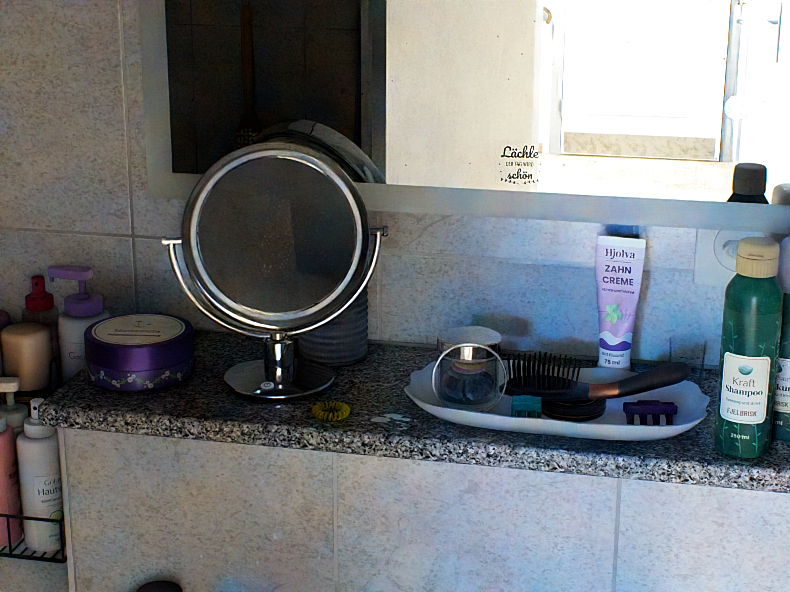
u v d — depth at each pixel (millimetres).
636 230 1391
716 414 1221
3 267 1546
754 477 1195
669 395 1314
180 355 1361
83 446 1345
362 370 1405
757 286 1168
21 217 1524
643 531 1252
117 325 1392
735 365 1189
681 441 1245
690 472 1205
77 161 1491
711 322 1402
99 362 1349
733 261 1370
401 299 1462
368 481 1293
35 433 1377
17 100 1484
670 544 1251
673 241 1386
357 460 1289
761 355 1181
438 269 1444
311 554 1328
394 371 1403
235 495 1326
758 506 1223
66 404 1321
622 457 1216
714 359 1412
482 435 1256
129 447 1335
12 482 1407
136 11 1429
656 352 1423
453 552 1297
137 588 1380
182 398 1335
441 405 1309
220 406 1317
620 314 1349
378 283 1463
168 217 1488
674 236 1384
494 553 1289
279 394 1325
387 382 1375
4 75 1479
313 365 1388
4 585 1671
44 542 1402
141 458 1335
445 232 1431
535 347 1447
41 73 1470
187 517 1344
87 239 1515
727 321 1188
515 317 1442
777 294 1171
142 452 1333
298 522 1321
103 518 1364
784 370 1225
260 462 1311
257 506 1325
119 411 1306
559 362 1285
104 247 1514
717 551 1243
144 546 1364
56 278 1537
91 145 1482
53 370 1427
